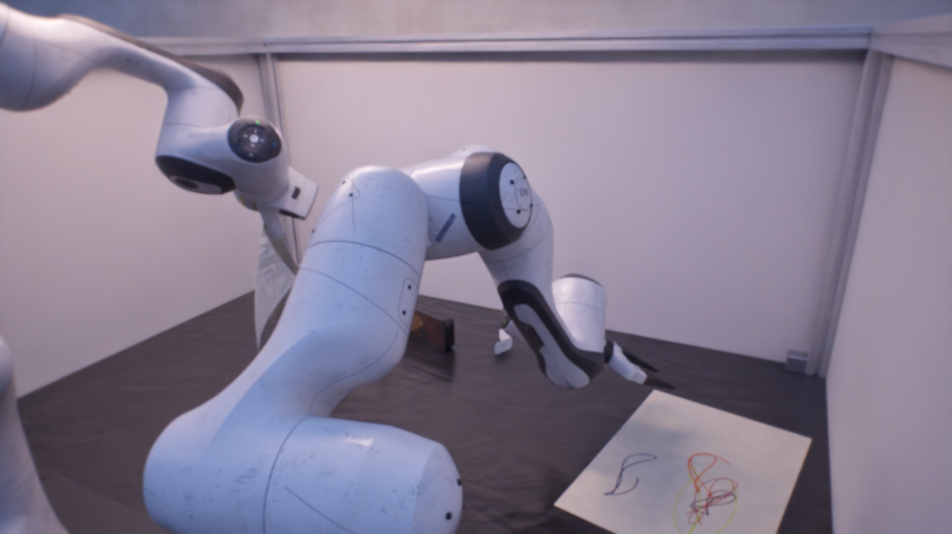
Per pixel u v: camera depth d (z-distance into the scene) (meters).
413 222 0.570
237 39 1.625
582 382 0.933
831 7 1.204
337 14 1.722
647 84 1.341
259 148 0.857
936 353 0.538
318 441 0.461
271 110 1.782
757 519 0.948
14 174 1.239
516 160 1.535
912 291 0.666
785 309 1.363
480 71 1.502
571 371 0.918
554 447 1.123
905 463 0.580
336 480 0.437
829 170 1.240
